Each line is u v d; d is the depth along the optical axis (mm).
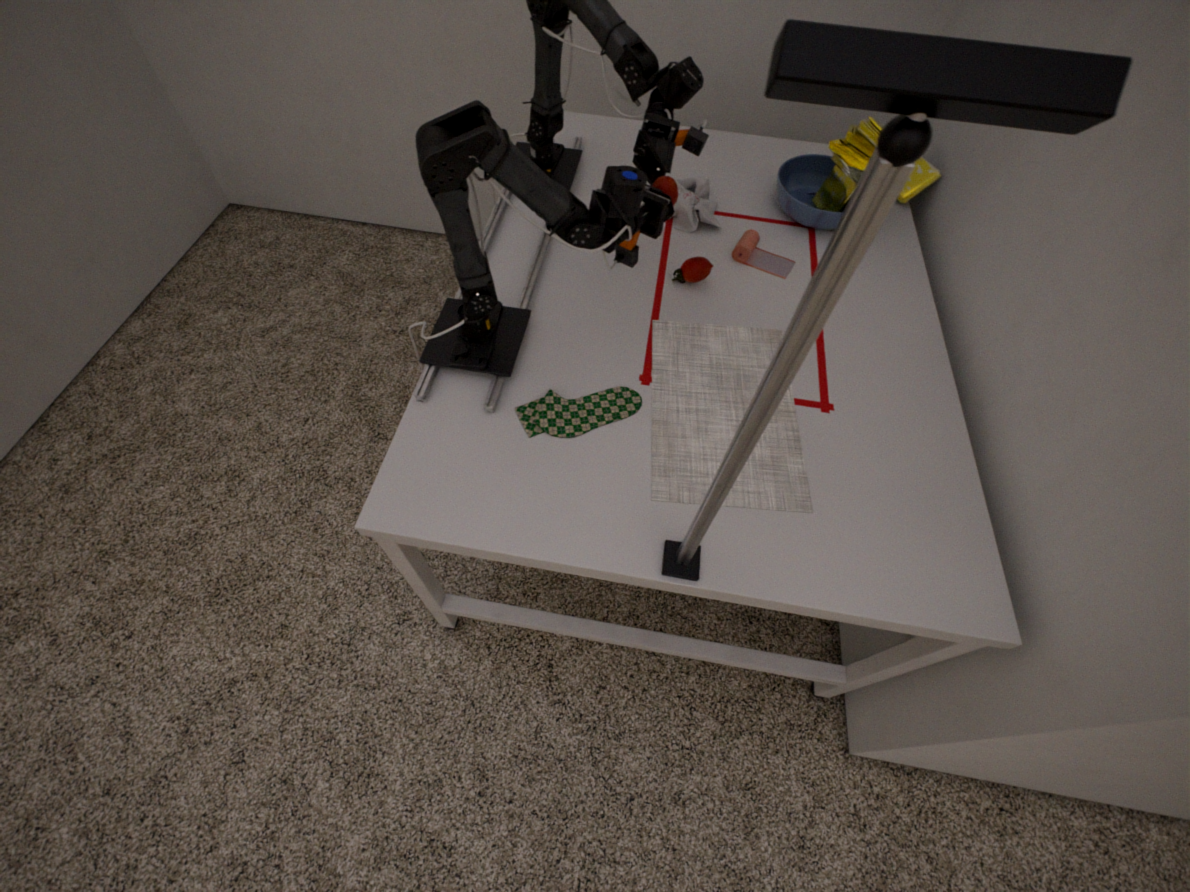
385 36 1815
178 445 1815
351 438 1855
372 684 1445
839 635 1560
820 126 1819
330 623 1525
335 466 1795
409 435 1014
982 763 1165
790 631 1561
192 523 1669
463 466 982
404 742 1375
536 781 1341
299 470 1782
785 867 1268
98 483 1729
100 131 1893
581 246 955
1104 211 881
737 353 1153
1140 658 706
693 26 1647
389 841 1266
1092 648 775
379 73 1918
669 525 935
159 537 1641
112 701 1400
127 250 2062
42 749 1338
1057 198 990
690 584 880
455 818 1294
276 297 2203
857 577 897
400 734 1384
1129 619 729
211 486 1739
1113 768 969
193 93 2098
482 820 1294
